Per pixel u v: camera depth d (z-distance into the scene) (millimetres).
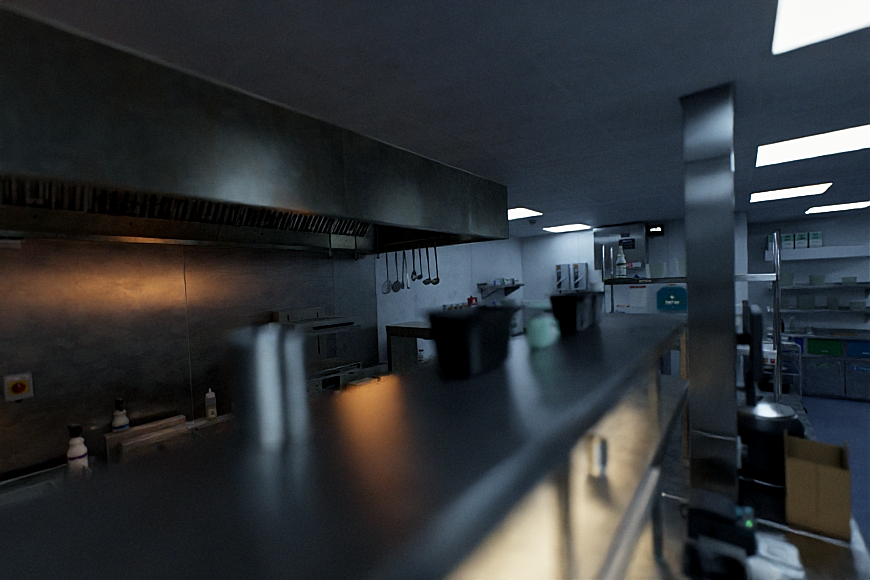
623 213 4496
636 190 3289
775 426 1734
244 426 518
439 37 1125
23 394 1969
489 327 870
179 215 2410
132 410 2369
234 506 381
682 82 1450
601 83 1433
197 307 2659
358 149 1800
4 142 932
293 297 3231
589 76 1379
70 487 432
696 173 1549
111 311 2295
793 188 3466
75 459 1988
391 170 1970
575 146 2115
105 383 2270
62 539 340
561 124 1802
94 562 309
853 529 1393
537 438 513
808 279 5705
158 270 2483
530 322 1154
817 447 1568
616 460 1112
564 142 2045
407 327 3685
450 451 484
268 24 1040
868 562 1236
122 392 2332
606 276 5742
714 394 1548
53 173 998
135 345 2384
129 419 2357
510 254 6303
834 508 1362
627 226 5300
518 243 6536
